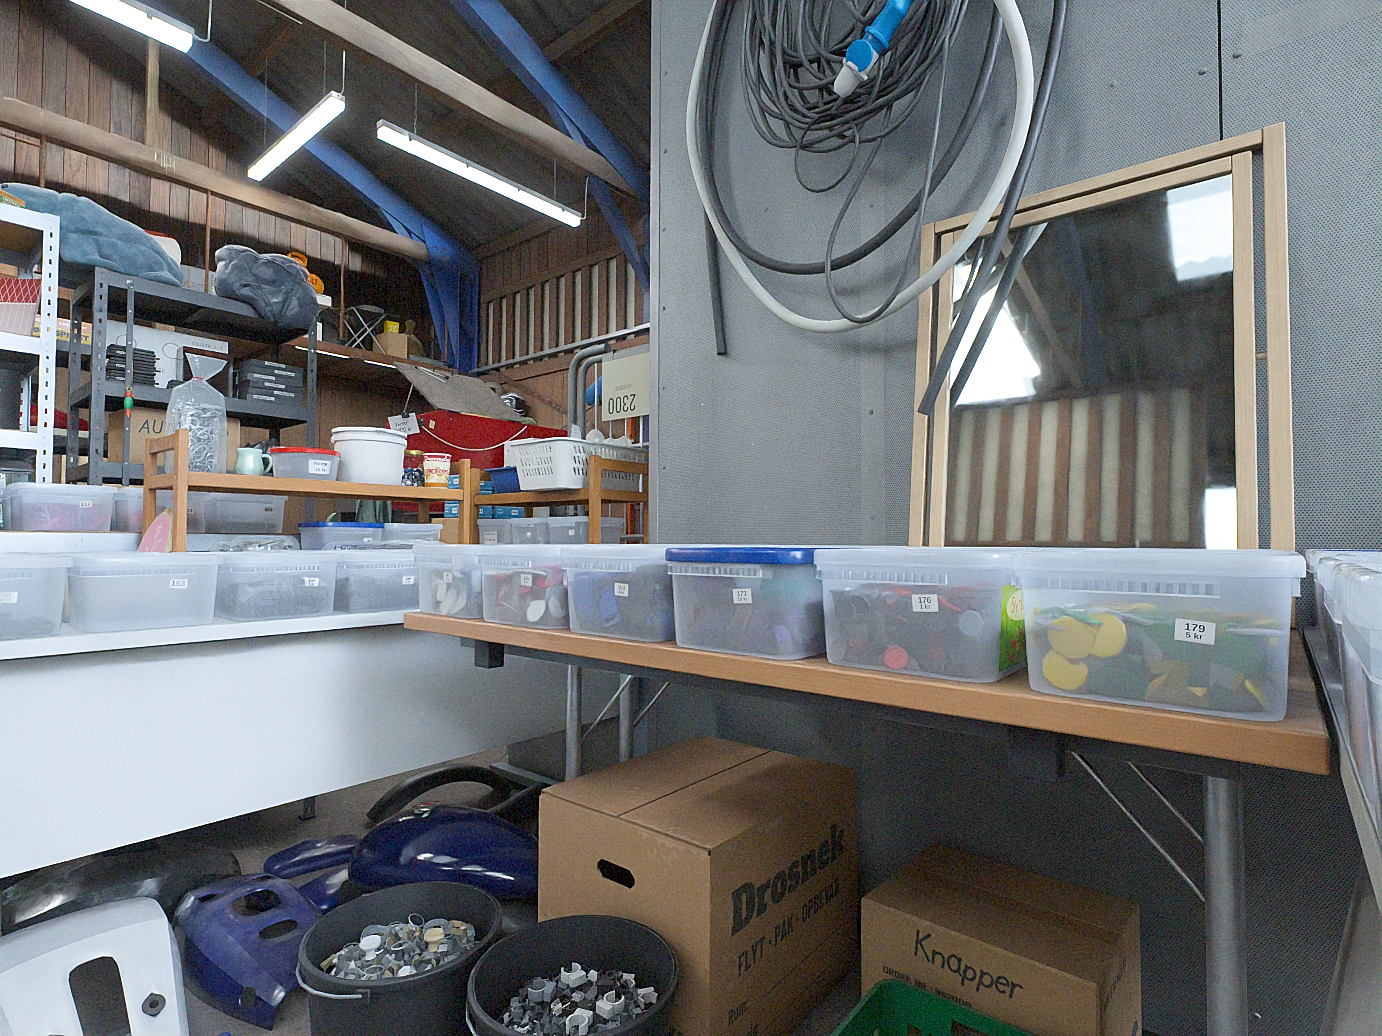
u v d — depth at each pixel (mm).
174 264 2678
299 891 1525
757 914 1164
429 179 6863
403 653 1540
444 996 1030
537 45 5222
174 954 1213
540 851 1311
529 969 1114
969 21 1464
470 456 4982
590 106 5616
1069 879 1307
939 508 1384
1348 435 1080
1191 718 512
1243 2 1175
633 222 6176
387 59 4191
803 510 1687
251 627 1240
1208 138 1201
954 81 1480
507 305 7332
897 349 1546
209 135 6726
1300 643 891
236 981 1290
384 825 1551
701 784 1351
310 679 1391
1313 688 617
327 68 5903
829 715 1629
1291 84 1133
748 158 1816
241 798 1296
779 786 1342
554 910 1282
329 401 7545
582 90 5490
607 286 6401
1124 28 1284
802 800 1283
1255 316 1155
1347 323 1084
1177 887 1202
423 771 2251
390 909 1243
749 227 1809
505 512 4577
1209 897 754
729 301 1844
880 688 664
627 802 1257
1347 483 1079
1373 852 305
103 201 6106
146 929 1215
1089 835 1288
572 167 5361
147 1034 1094
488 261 7562
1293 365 1123
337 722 1430
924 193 1342
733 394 1828
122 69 6221
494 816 1605
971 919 1134
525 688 1789
